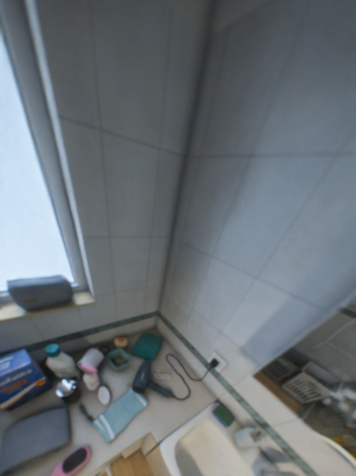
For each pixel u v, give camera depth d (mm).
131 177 498
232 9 338
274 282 434
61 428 604
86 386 774
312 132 302
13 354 592
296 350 320
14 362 568
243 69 353
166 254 774
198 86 437
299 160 326
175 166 540
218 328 659
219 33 367
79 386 769
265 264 439
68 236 593
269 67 320
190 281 710
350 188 286
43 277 596
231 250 507
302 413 349
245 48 340
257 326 515
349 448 297
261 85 338
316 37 267
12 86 367
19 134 414
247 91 359
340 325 255
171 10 339
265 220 407
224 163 444
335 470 456
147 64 370
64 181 491
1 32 319
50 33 292
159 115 437
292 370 338
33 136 419
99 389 741
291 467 577
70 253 635
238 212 454
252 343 549
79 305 698
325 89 275
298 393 343
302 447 518
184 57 391
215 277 591
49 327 714
